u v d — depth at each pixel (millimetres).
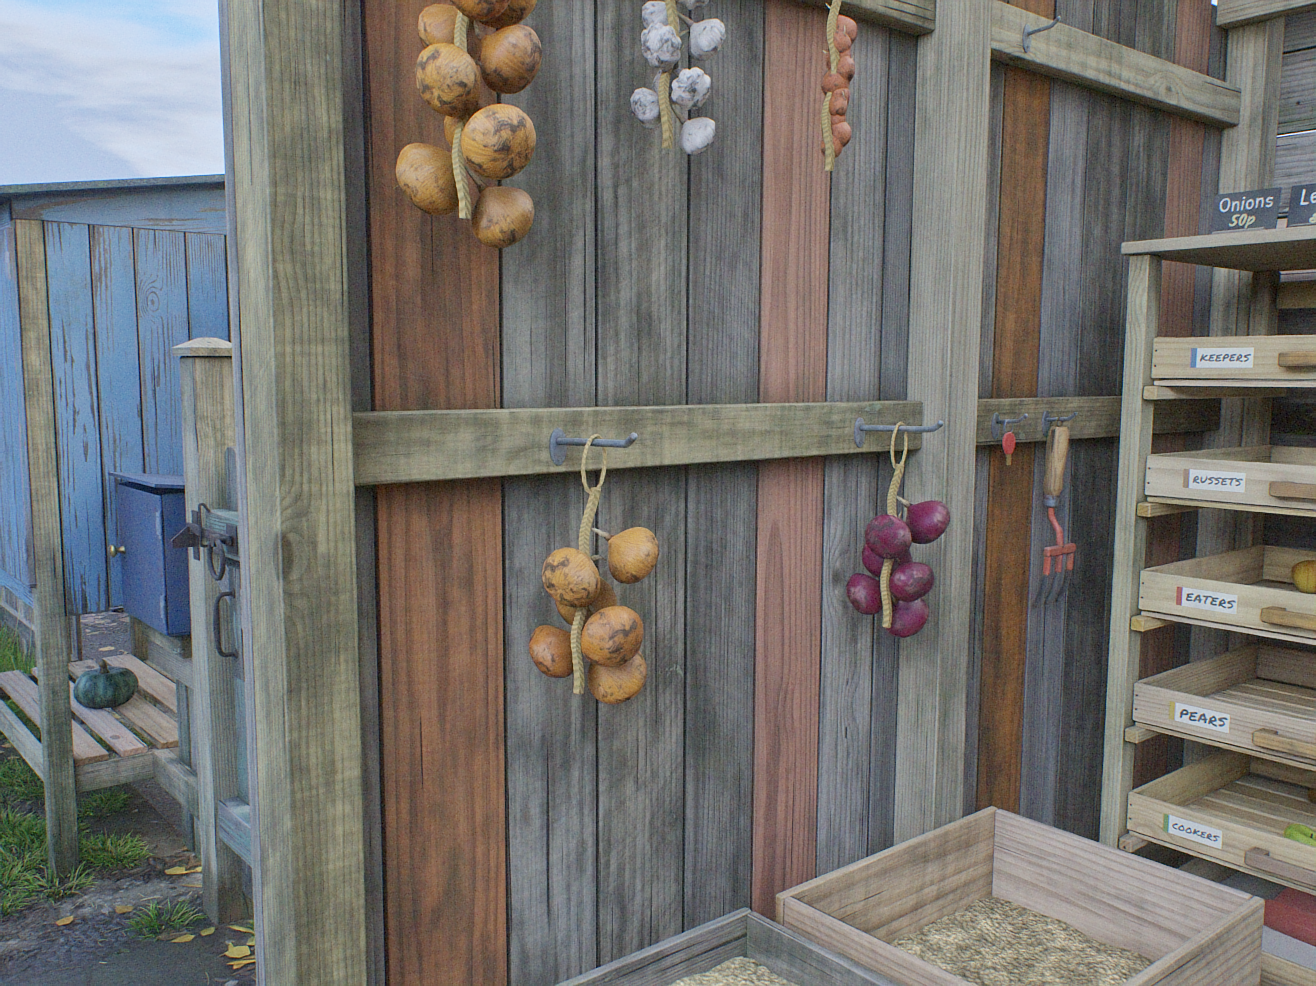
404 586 1176
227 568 2415
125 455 2875
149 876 2874
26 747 3108
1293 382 1688
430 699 1208
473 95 1014
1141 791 1934
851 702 1656
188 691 2828
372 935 1190
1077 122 1889
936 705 1664
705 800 1484
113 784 2945
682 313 1381
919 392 1645
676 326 1377
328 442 1028
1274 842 1749
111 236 2807
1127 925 1530
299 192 990
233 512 2451
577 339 1286
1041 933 1572
